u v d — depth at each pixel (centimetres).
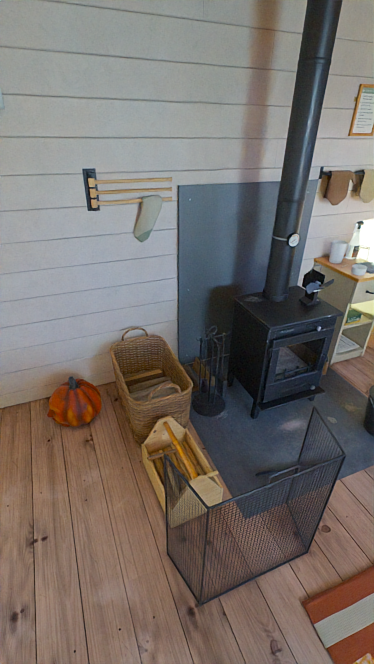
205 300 212.3
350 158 204.7
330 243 232.2
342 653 108.2
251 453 173.1
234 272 210.1
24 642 109.8
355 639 111.3
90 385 187.4
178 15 139.6
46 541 136.0
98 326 196.0
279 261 171.4
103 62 137.8
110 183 156.8
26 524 141.6
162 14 137.6
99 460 168.7
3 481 158.1
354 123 192.5
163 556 132.0
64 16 127.0
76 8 127.1
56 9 125.3
